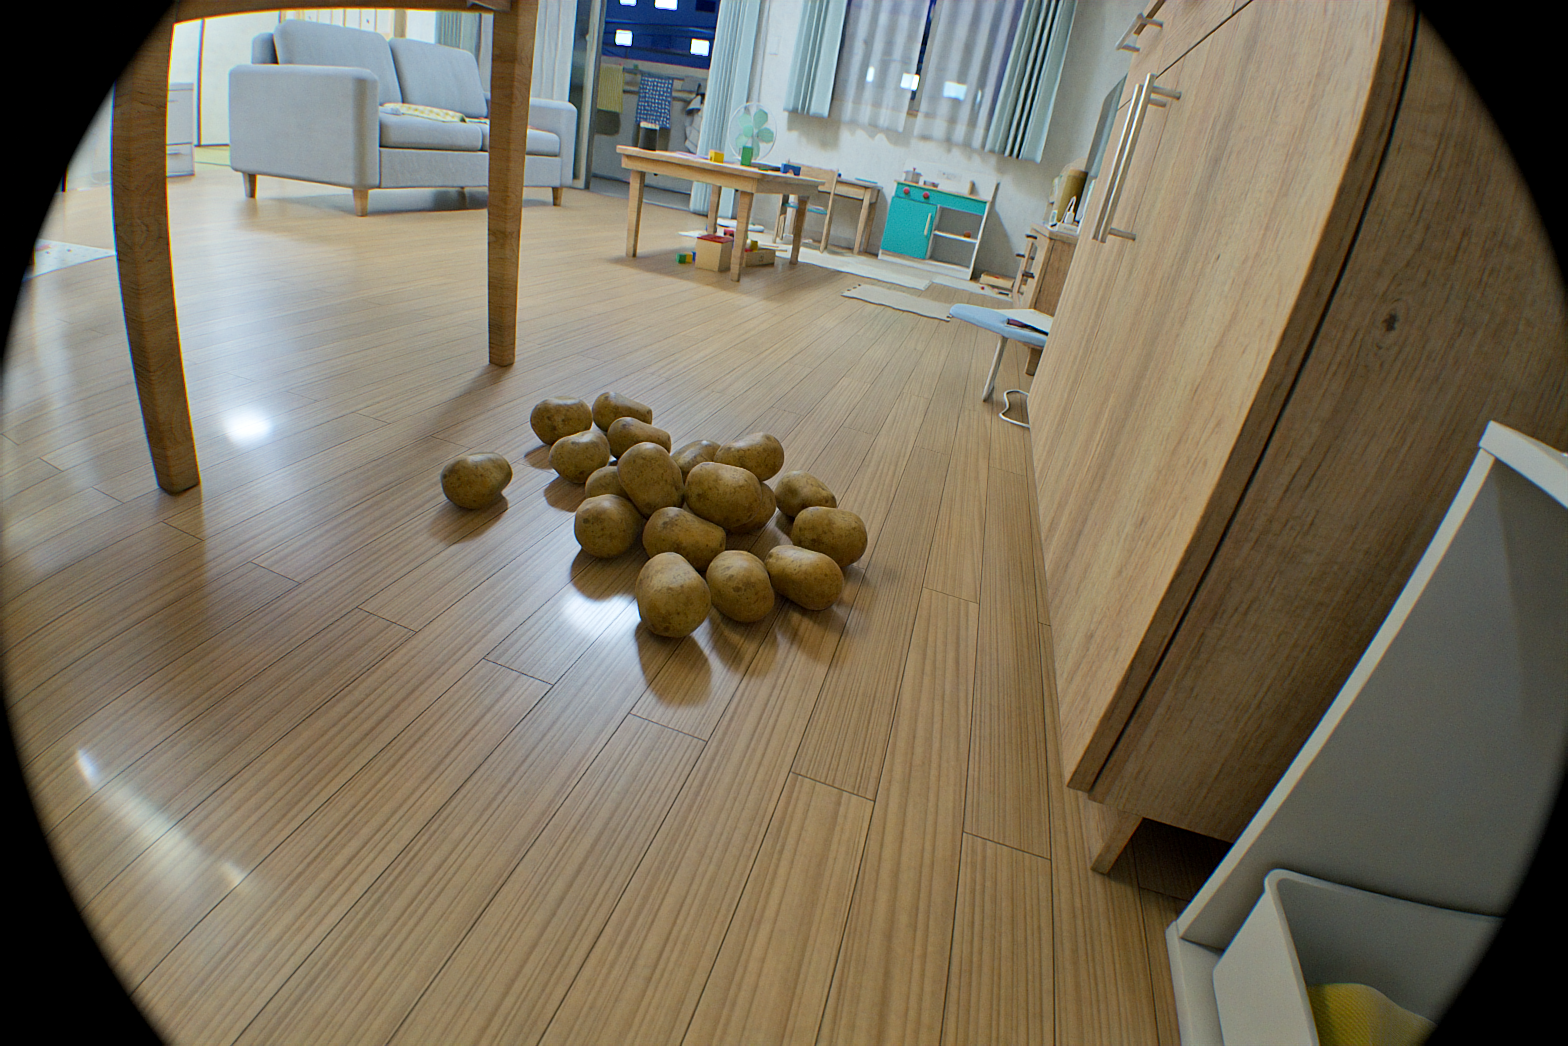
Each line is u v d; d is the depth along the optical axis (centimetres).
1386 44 29.4
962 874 53.0
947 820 57.5
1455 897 41.1
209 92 473.0
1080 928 50.2
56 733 44.8
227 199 268.2
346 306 154.0
